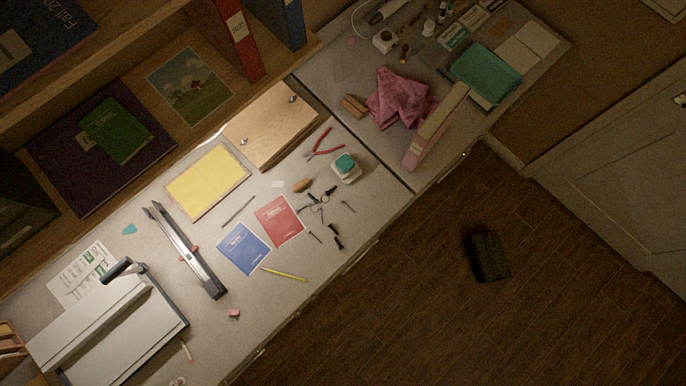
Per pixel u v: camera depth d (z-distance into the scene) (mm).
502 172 2152
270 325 1068
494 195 2114
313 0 1143
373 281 1985
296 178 1188
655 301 1959
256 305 1083
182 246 1105
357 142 1222
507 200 2107
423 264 2009
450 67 1290
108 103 796
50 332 976
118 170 768
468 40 1330
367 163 1203
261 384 1849
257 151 1154
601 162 1669
